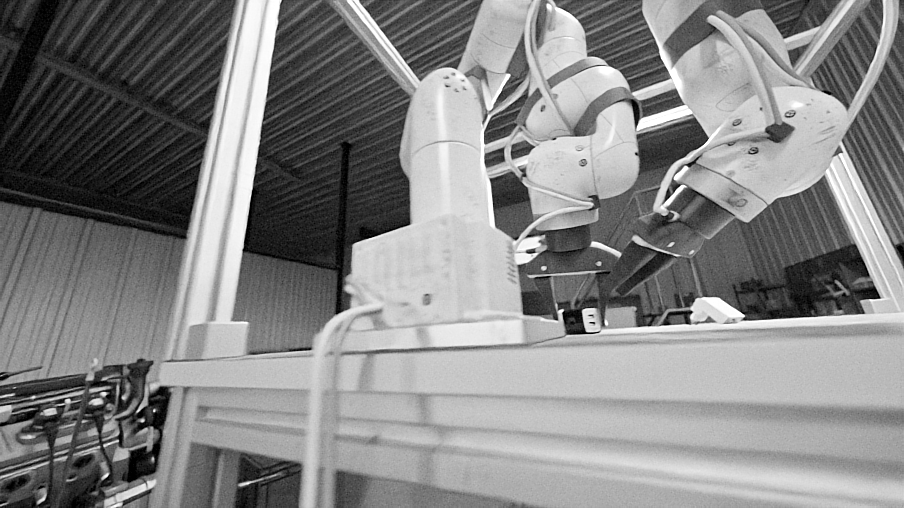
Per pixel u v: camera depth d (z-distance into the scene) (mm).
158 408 1169
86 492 920
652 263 354
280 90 4214
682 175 296
